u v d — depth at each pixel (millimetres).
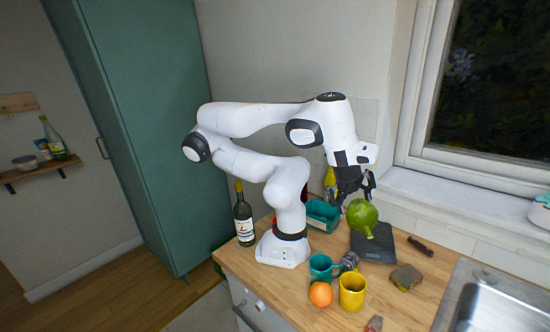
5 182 1583
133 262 2277
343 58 1020
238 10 1299
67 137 1863
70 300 1986
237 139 1738
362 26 927
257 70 1367
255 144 1623
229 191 2099
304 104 745
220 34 1458
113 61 1280
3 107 1577
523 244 849
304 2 1043
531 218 828
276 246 977
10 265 1842
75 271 2124
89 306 1925
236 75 1498
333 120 602
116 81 1310
